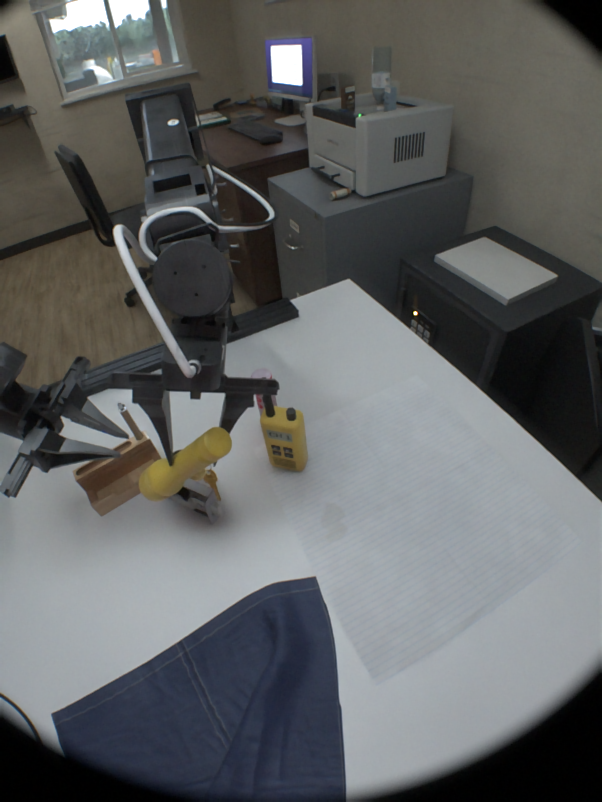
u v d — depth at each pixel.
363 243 1.328
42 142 2.694
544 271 1.055
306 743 0.349
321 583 0.470
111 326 2.150
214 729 0.366
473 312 1.017
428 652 0.399
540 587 0.427
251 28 2.462
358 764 0.329
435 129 1.197
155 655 0.428
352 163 1.243
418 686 0.376
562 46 0.856
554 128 1.006
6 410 0.370
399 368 0.716
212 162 0.559
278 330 0.838
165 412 0.387
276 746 0.345
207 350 0.319
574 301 0.989
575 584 0.421
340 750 0.340
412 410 0.644
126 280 2.506
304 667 0.401
